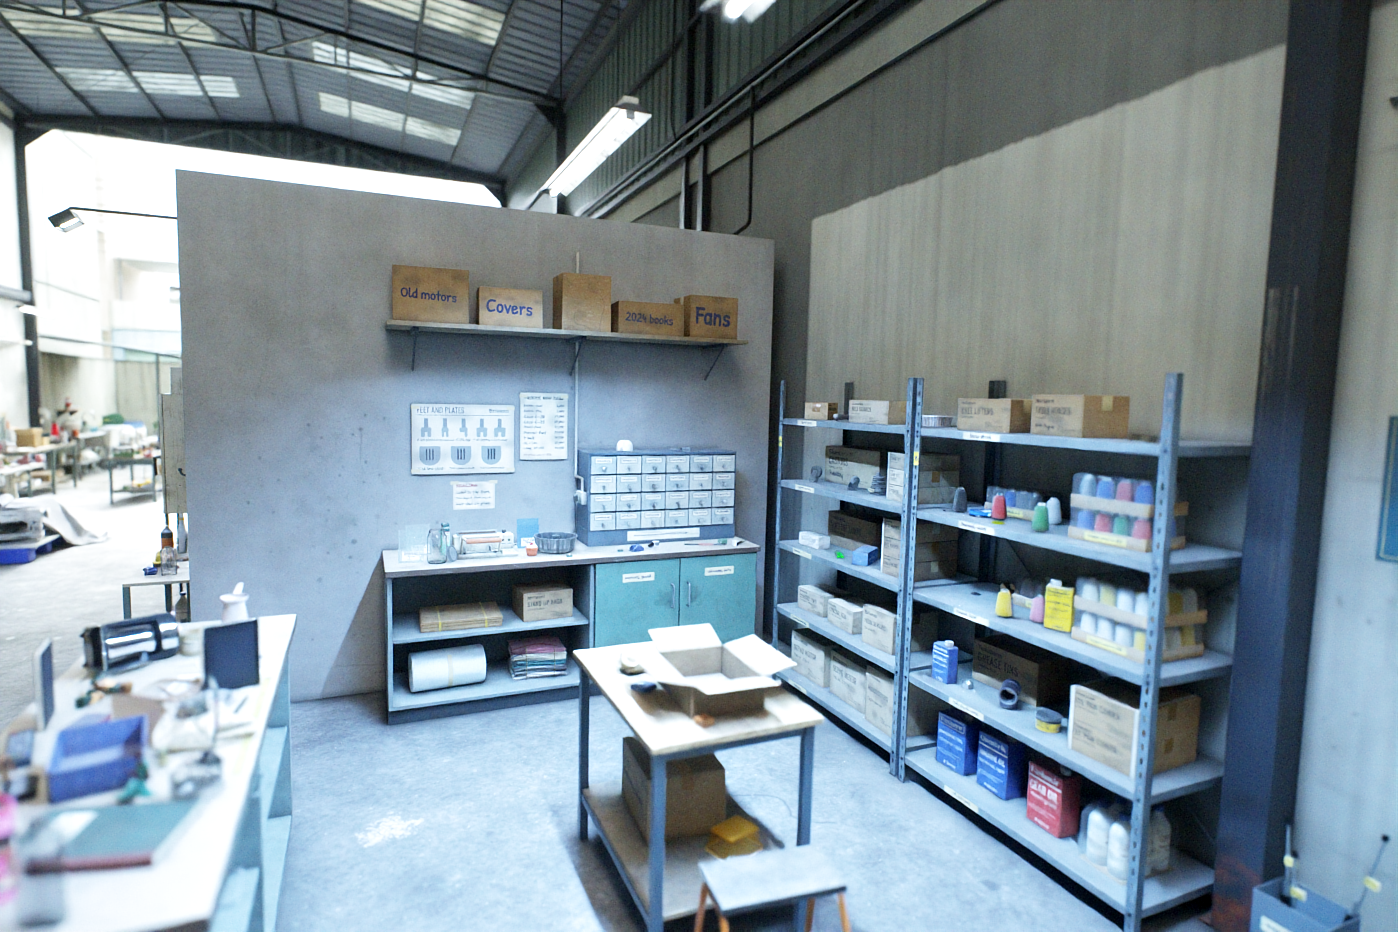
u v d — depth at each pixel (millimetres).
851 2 4563
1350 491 2360
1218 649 2732
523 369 4695
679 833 2704
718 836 2611
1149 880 2672
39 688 1947
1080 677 3262
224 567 4136
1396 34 2240
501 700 4293
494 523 4706
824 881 2105
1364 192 2317
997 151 3645
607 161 9335
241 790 1700
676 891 2422
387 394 4392
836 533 4536
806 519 5266
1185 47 2811
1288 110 2371
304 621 4321
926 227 4110
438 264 4442
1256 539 2473
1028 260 3485
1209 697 2764
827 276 4988
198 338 3995
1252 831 2497
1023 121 3500
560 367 4787
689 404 5168
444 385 4515
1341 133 2286
